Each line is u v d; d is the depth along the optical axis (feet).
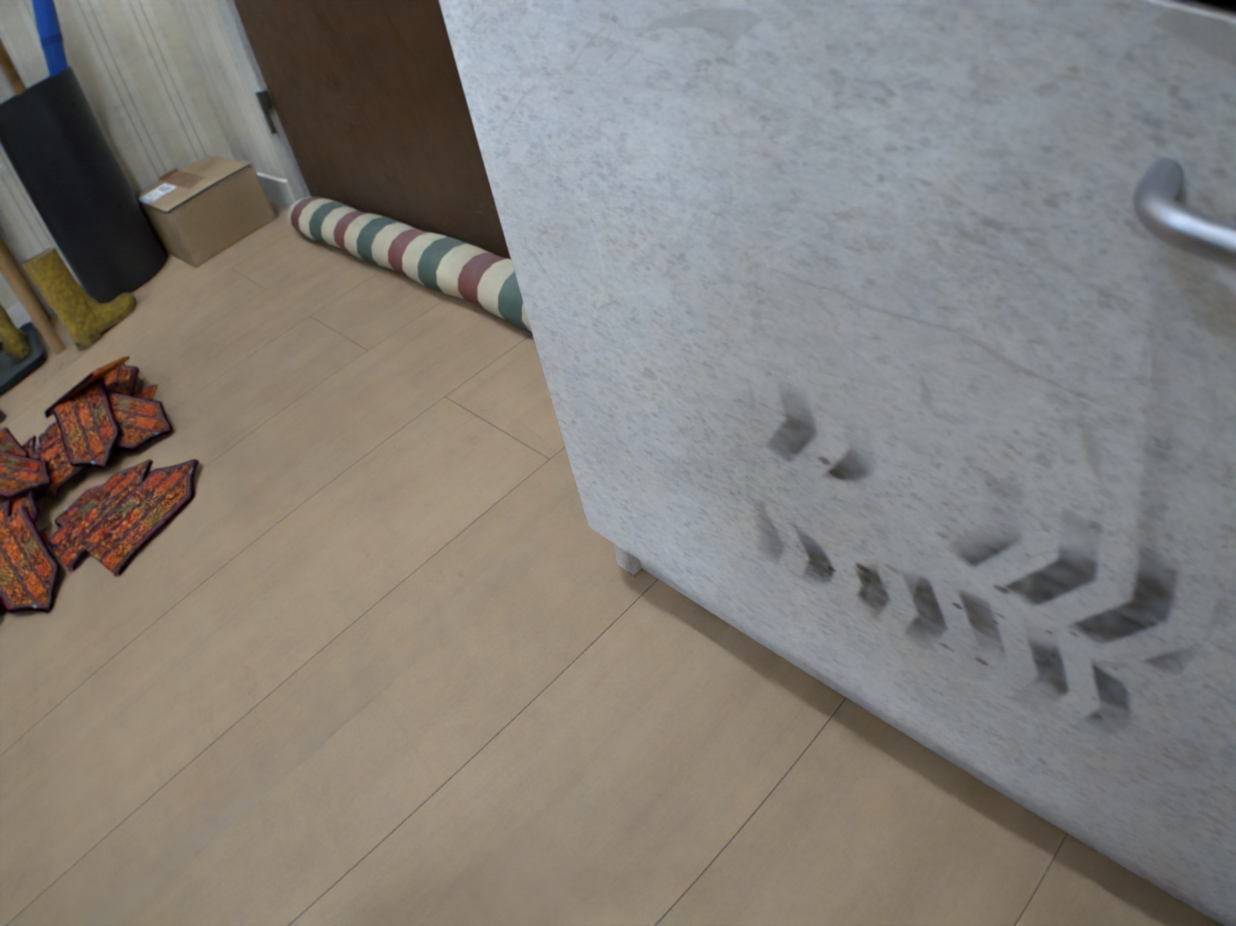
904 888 1.392
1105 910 1.243
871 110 0.678
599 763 1.731
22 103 3.349
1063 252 0.625
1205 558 0.687
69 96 3.586
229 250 4.522
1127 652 0.856
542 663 1.958
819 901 1.412
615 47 0.853
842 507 1.132
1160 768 0.920
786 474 1.185
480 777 1.750
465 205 3.259
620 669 1.908
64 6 3.688
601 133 0.977
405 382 2.986
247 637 2.176
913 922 1.337
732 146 0.838
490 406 2.771
